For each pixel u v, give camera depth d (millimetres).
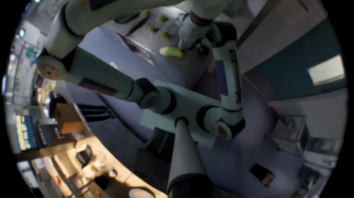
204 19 180
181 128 347
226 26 262
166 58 825
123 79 308
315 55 271
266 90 1463
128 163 837
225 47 290
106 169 723
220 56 313
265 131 1557
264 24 611
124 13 105
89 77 193
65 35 72
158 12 898
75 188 919
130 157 946
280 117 1381
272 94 1385
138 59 1792
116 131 1188
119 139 1091
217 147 1573
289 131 1037
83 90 1175
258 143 1536
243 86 1679
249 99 1648
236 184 1441
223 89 361
